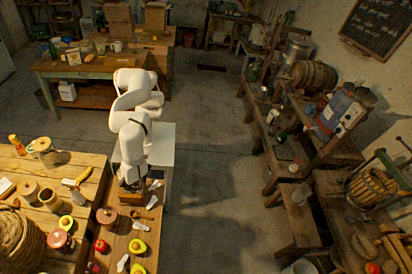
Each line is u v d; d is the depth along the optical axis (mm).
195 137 2534
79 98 2571
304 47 2047
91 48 2288
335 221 1211
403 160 1211
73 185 819
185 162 2263
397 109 1273
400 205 1202
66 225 846
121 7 2067
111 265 854
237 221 1828
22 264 646
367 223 1193
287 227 1794
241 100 3163
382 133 1377
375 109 1447
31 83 3177
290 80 2082
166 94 2913
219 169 2226
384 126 1364
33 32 4291
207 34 4095
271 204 1867
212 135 2578
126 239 943
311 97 2018
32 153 1069
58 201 902
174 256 1591
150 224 1004
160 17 2521
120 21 2228
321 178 1454
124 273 836
